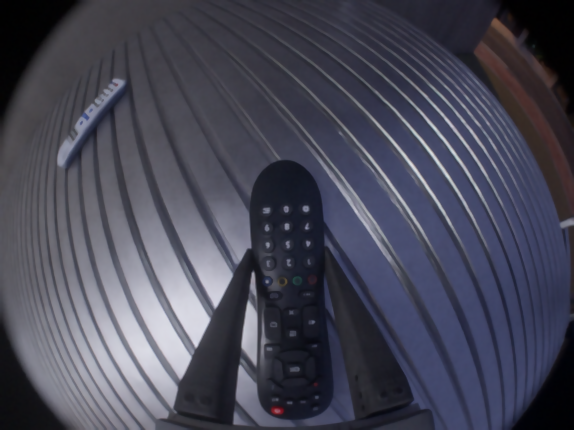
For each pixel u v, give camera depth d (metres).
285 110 0.218
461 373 0.147
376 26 0.280
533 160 0.222
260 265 0.157
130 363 0.150
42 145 0.225
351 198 0.203
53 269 0.168
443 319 0.165
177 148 0.219
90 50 0.263
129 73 0.265
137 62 0.256
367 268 0.179
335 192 0.194
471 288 0.172
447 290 0.182
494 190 0.201
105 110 0.219
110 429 0.112
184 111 0.218
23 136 0.232
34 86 0.166
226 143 0.206
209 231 0.186
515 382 0.129
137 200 0.192
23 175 0.210
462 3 0.587
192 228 0.186
